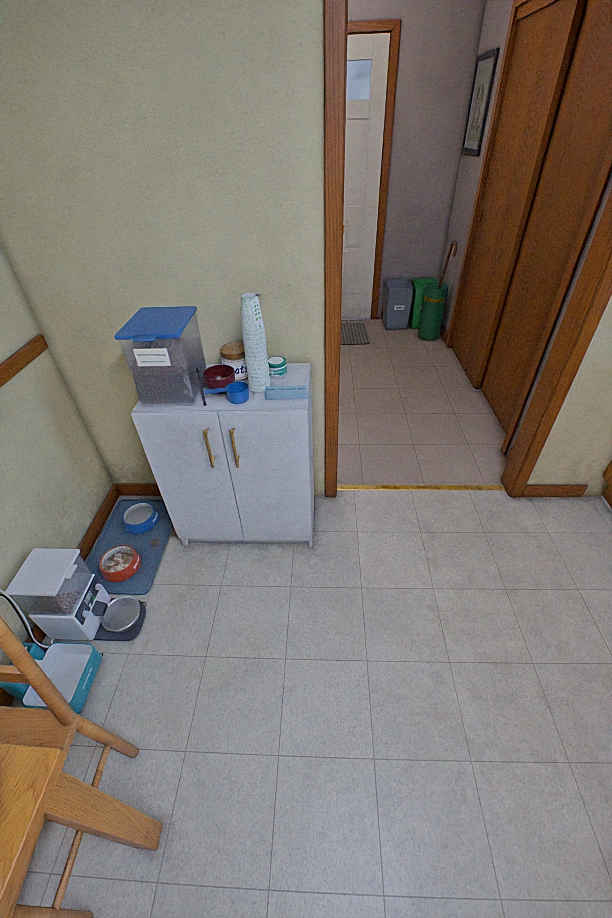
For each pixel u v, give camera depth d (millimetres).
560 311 1768
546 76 1866
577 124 1713
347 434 2527
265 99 1096
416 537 1899
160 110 1119
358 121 2956
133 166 1209
